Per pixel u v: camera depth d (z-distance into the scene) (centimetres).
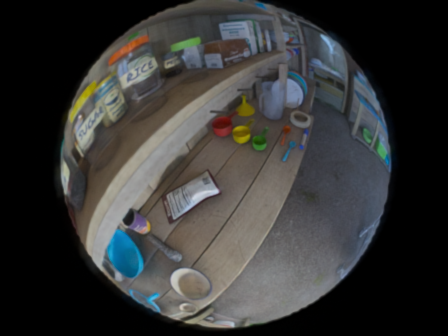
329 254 91.2
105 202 15.0
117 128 24.9
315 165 159.1
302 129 69.0
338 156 159.6
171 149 24.4
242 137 63.8
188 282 34.0
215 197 54.5
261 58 39.1
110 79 19.0
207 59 33.8
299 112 73.8
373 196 103.3
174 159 64.8
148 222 48.9
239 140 65.5
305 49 171.3
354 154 155.0
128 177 18.2
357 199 115.9
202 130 73.6
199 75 32.8
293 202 138.5
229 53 31.8
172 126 22.4
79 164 22.1
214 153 67.2
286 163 58.5
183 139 26.0
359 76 91.9
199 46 32.7
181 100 24.9
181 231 47.8
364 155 148.4
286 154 59.9
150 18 8.9
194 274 35.8
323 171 152.0
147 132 20.6
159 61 37.0
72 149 19.5
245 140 65.6
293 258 103.1
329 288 46.2
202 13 28.2
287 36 51.7
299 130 68.8
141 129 21.6
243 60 37.5
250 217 47.9
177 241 45.4
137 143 19.5
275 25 38.0
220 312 70.8
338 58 237.9
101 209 14.3
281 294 78.0
